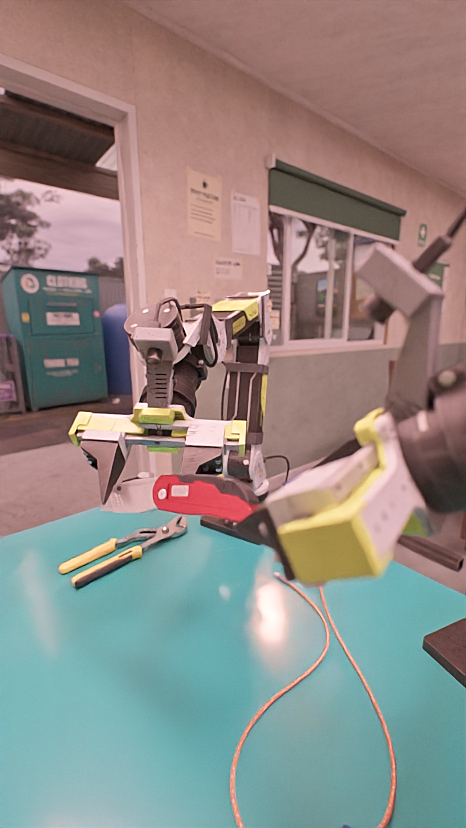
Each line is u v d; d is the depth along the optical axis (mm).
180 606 540
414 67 1881
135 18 1505
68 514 2236
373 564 120
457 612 525
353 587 577
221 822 304
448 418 158
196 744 361
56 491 2552
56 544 697
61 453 3326
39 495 2493
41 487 2618
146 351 366
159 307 383
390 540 135
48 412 4948
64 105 1478
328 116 2272
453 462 159
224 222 1945
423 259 173
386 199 2851
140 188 1636
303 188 2243
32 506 2340
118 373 5759
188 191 1783
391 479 156
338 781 331
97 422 400
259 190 2056
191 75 1696
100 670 440
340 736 367
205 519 754
